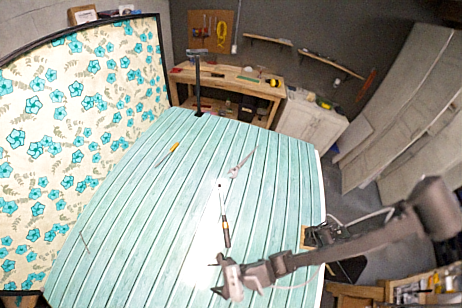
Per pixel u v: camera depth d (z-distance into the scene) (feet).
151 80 2.490
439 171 1.992
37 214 0.876
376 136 4.023
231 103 7.408
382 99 3.706
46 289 0.698
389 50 2.635
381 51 2.862
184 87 7.503
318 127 5.147
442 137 1.958
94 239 1.429
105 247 1.404
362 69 3.797
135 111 2.391
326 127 4.993
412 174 3.385
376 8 1.864
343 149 5.879
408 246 3.194
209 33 4.738
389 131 3.296
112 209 1.766
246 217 1.925
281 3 3.259
